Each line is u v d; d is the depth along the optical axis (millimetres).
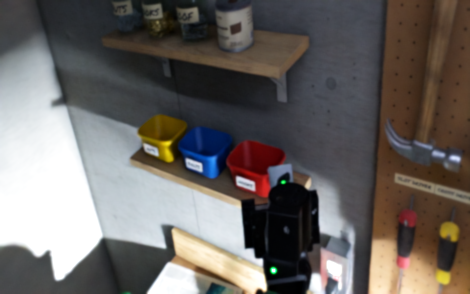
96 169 1542
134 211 1504
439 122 723
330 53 818
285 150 982
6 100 1299
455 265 815
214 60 807
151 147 1069
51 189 1488
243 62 769
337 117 866
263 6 862
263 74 753
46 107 1422
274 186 571
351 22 769
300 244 530
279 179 577
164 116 1144
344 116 856
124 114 1300
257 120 995
